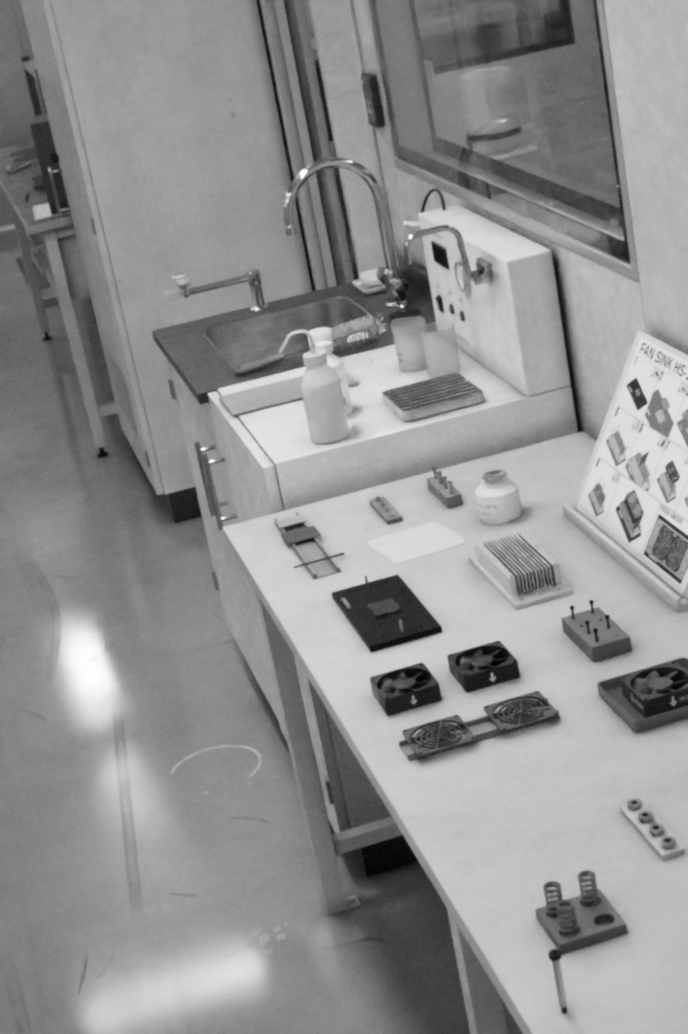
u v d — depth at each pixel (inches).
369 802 141.84
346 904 140.62
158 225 214.36
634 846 83.02
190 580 207.94
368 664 105.48
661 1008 71.99
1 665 195.15
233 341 171.76
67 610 206.16
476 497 122.12
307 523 128.15
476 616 108.92
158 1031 130.08
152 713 177.90
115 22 206.18
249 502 143.51
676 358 112.70
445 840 86.36
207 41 209.49
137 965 138.25
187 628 195.49
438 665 103.74
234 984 133.76
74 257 248.45
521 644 104.34
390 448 133.43
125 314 216.50
